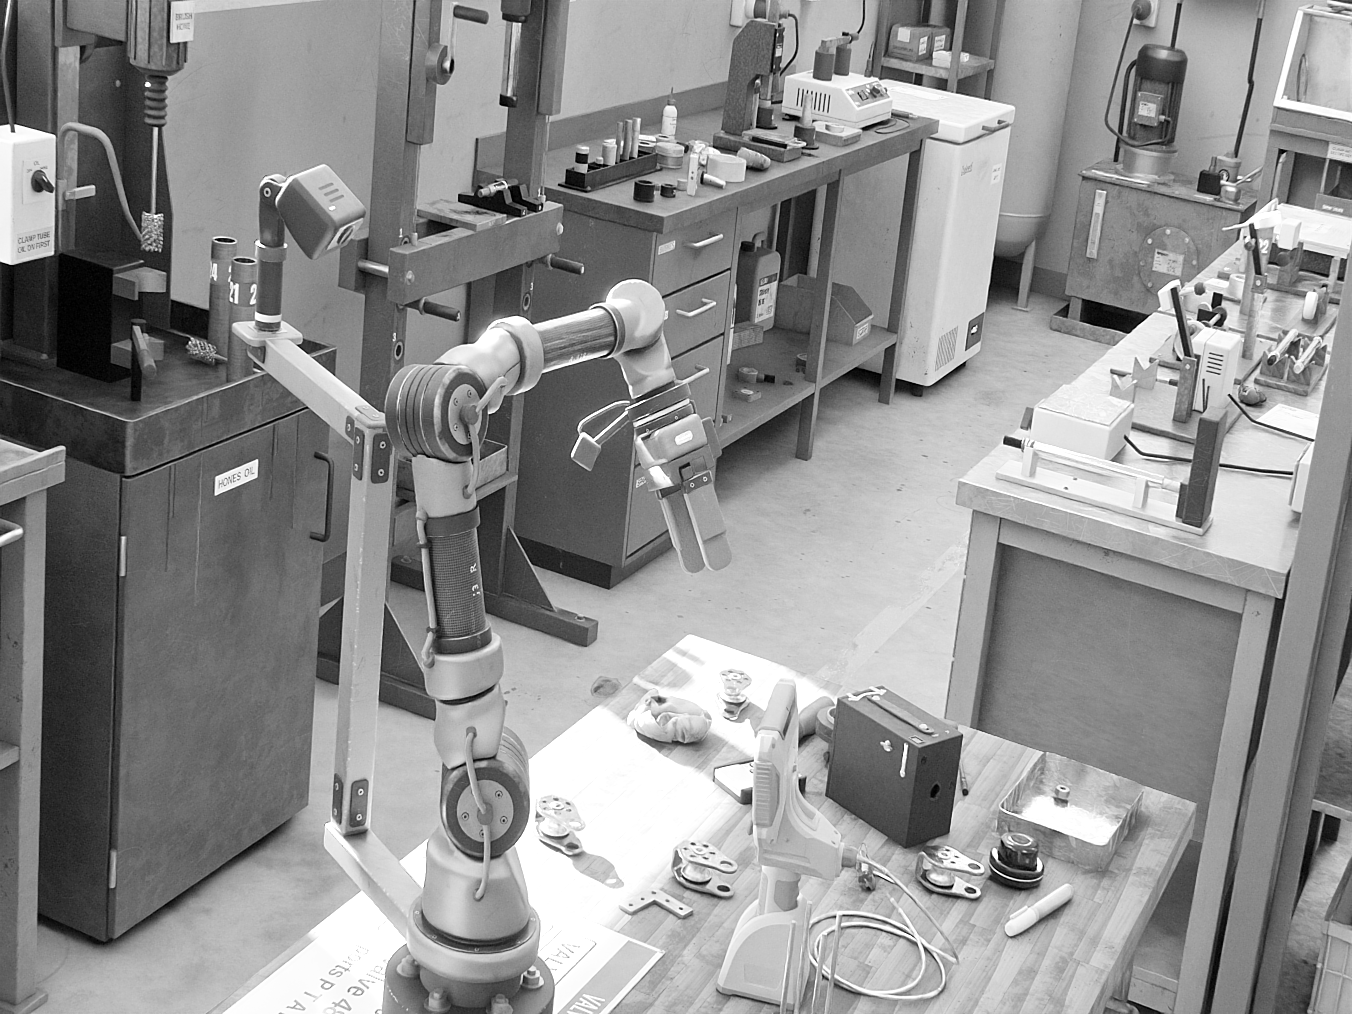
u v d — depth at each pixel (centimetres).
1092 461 379.8
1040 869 251.2
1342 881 395.6
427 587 195.1
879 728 256.8
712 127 670.6
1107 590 382.2
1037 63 894.4
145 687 376.6
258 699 411.4
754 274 725.1
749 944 219.9
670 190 565.2
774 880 219.3
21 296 397.7
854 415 752.3
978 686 391.9
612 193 560.8
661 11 654.0
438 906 201.0
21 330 399.4
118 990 375.1
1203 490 368.7
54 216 372.2
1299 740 394.2
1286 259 551.7
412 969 206.0
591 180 560.9
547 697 507.3
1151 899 256.0
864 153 678.3
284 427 401.1
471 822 198.4
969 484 379.9
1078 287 900.5
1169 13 915.7
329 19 490.3
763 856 218.0
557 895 234.6
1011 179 906.6
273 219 227.1
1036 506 375.3
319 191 224.0
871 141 686.9
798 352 722.2
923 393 789.9
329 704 488.2
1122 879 256.2
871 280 779.2
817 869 217.6
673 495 222.6
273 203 226.1
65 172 391.9
